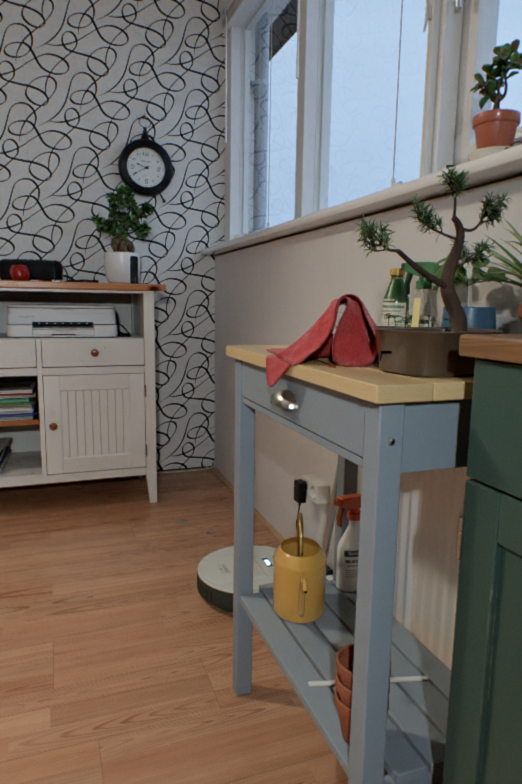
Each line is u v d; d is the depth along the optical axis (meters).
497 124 0.994
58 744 1.147
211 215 2.865
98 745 1.146
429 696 0.940
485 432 0.619
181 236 2.830
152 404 2.458
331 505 1.513
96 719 1.217
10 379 2.620
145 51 2.640
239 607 1.259
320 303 1.784
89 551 2.029
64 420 2.350
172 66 2.691
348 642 1.086
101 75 2.591
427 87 1.294
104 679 1.346
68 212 2.634
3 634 1.520
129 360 2.392
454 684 0.686
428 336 0.702
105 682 1.336
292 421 0.931
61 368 2.308
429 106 1.295
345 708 0.810
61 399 2.333
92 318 2.400
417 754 0.818
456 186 0.742
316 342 0.866
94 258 2.704
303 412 0.887
